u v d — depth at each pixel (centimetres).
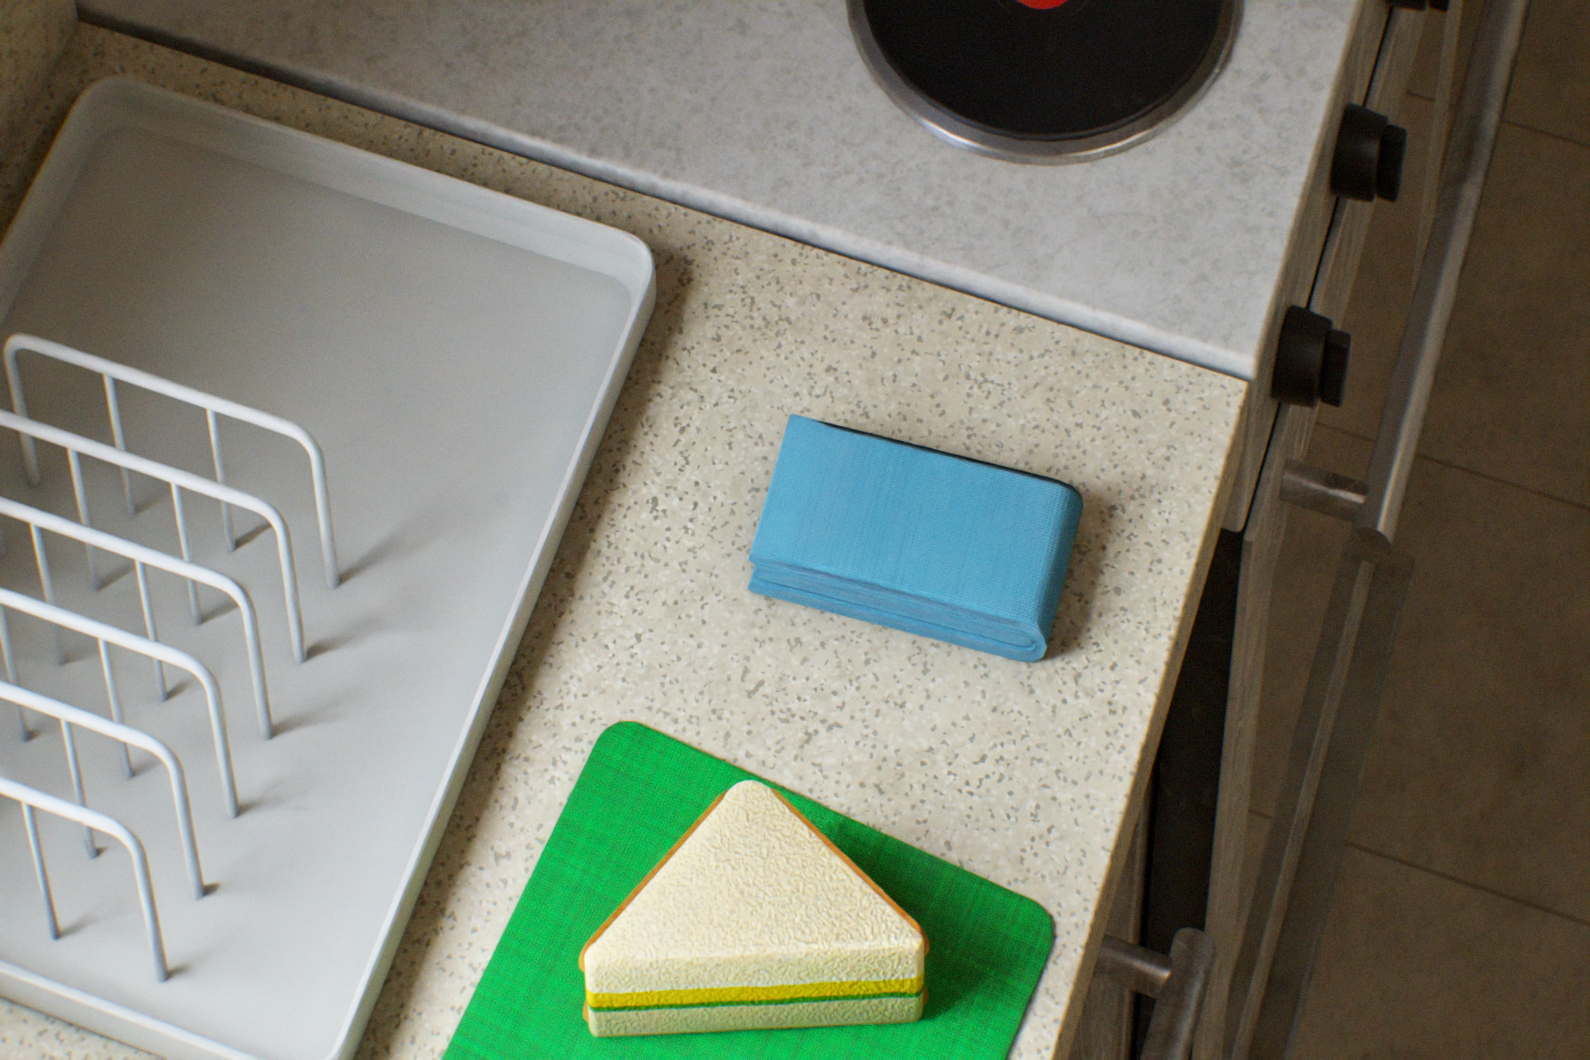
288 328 180.3
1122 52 188.0
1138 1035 216.8
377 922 162.7
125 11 191.6
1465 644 286.0
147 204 184.5
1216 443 176.5
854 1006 159.0
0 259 180.6
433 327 180.2
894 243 182.7
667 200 185.7
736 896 158.0
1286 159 185.2
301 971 161.4
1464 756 280.6
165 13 191.5
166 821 165.6
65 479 175.7
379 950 159.9
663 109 187.5
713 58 189.3
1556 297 303.9
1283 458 191.7
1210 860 204.7
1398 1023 268.7
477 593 171.9
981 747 167.7
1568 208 308.8
